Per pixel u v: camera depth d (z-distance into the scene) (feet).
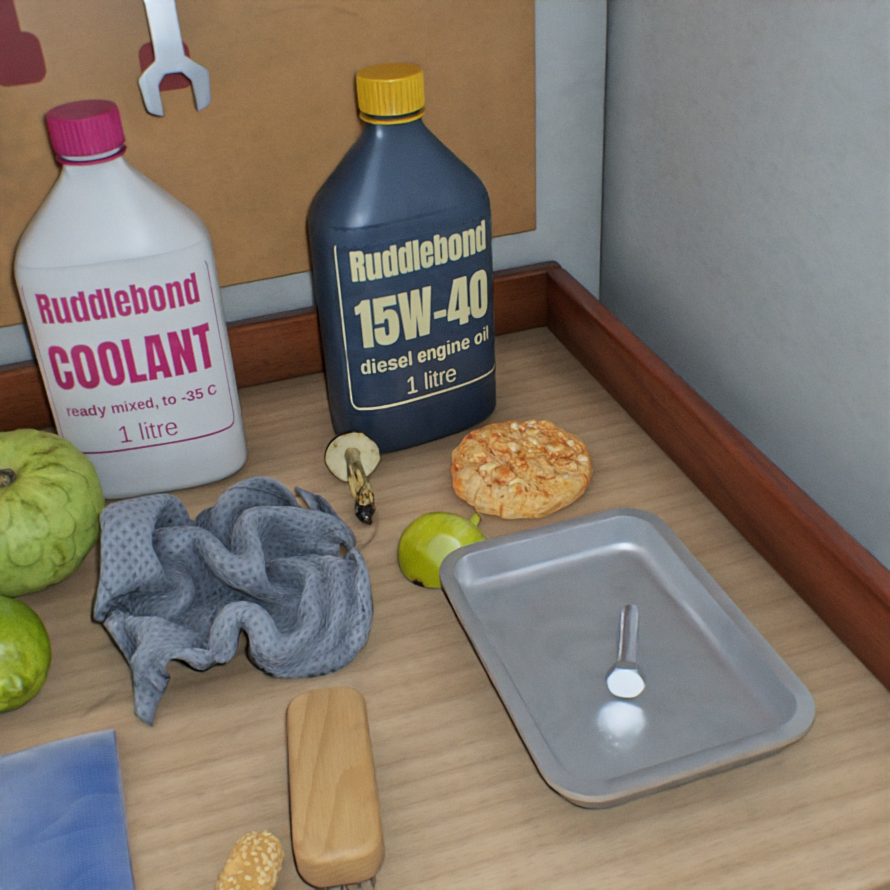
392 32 2.452
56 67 2.275
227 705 1.881
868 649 1.845
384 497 2.356
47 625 2.074
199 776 1.758
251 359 2.730
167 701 1.897
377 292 2.268
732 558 2.130
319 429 2.594
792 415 2.259
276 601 2.022
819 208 2.027
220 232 2.558
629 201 2.746
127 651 1.885
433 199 2.232
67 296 2.128
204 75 2.232
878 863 1.564
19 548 1.996
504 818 1.661
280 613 2.033
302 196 2.576
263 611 1.883
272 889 1.561
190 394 2.292
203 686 1.922
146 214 2.116
